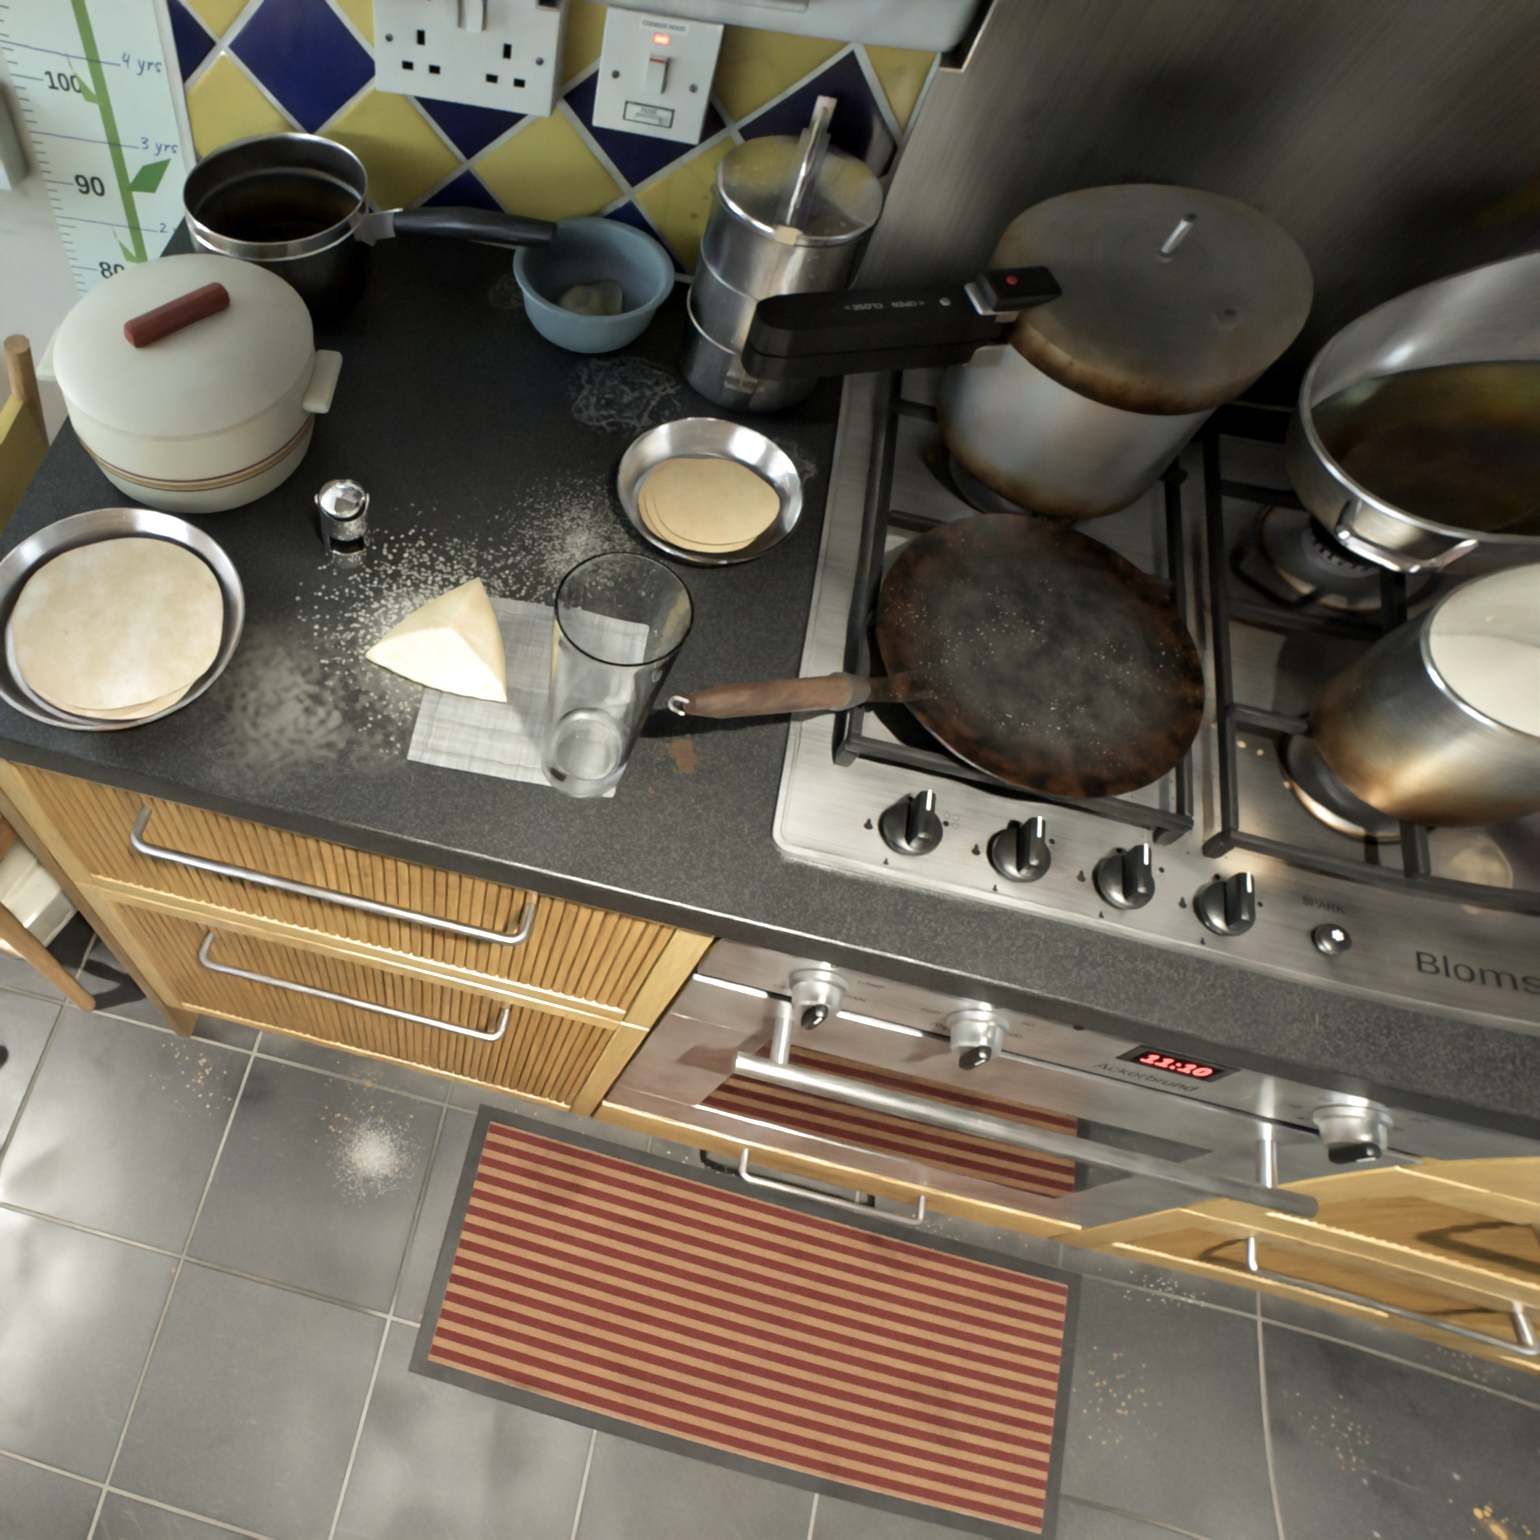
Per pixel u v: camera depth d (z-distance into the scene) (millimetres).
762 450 862
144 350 779
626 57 772
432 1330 1474
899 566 769
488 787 764
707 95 781
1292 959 709
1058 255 697
